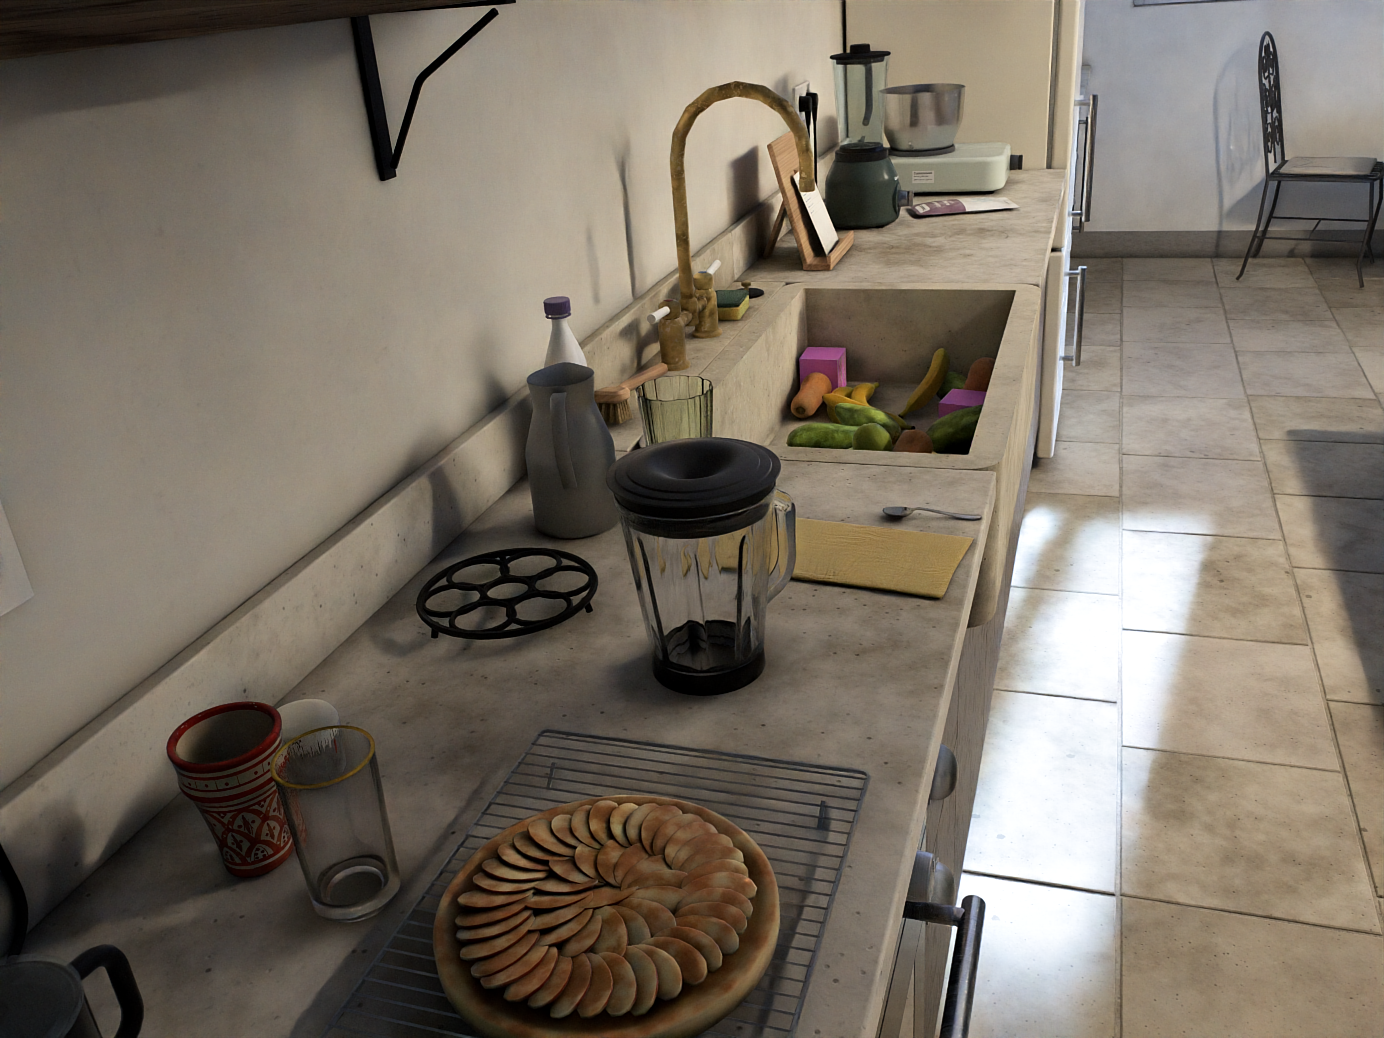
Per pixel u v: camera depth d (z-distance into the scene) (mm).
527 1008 727
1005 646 2805
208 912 871
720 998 719
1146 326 4931
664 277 2099
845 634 1156
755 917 781
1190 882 2076
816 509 1417
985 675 2136
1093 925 2004
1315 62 5367
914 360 2337
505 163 1515
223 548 1065
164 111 963
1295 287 5281
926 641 1134
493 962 749
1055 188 3051
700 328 2085
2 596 838
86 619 923
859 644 1138
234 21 746
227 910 871
